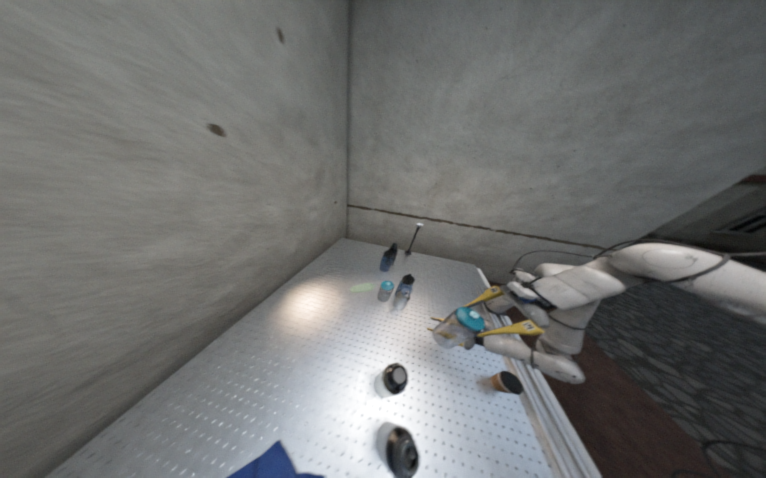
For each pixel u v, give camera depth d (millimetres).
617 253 253
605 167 1115
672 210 1195
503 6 797
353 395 475
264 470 336
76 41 289
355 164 1463
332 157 1203
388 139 1278
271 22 564
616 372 1214
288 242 1024
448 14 845
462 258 1936
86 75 306
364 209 1767
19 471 366
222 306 724
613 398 1054
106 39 313
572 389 1072
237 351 541
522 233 1564
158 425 382
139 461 337
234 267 719
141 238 434
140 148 390
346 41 959
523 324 295
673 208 1186
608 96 911
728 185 1046
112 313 426
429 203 1561
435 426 438
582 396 1042
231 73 506
